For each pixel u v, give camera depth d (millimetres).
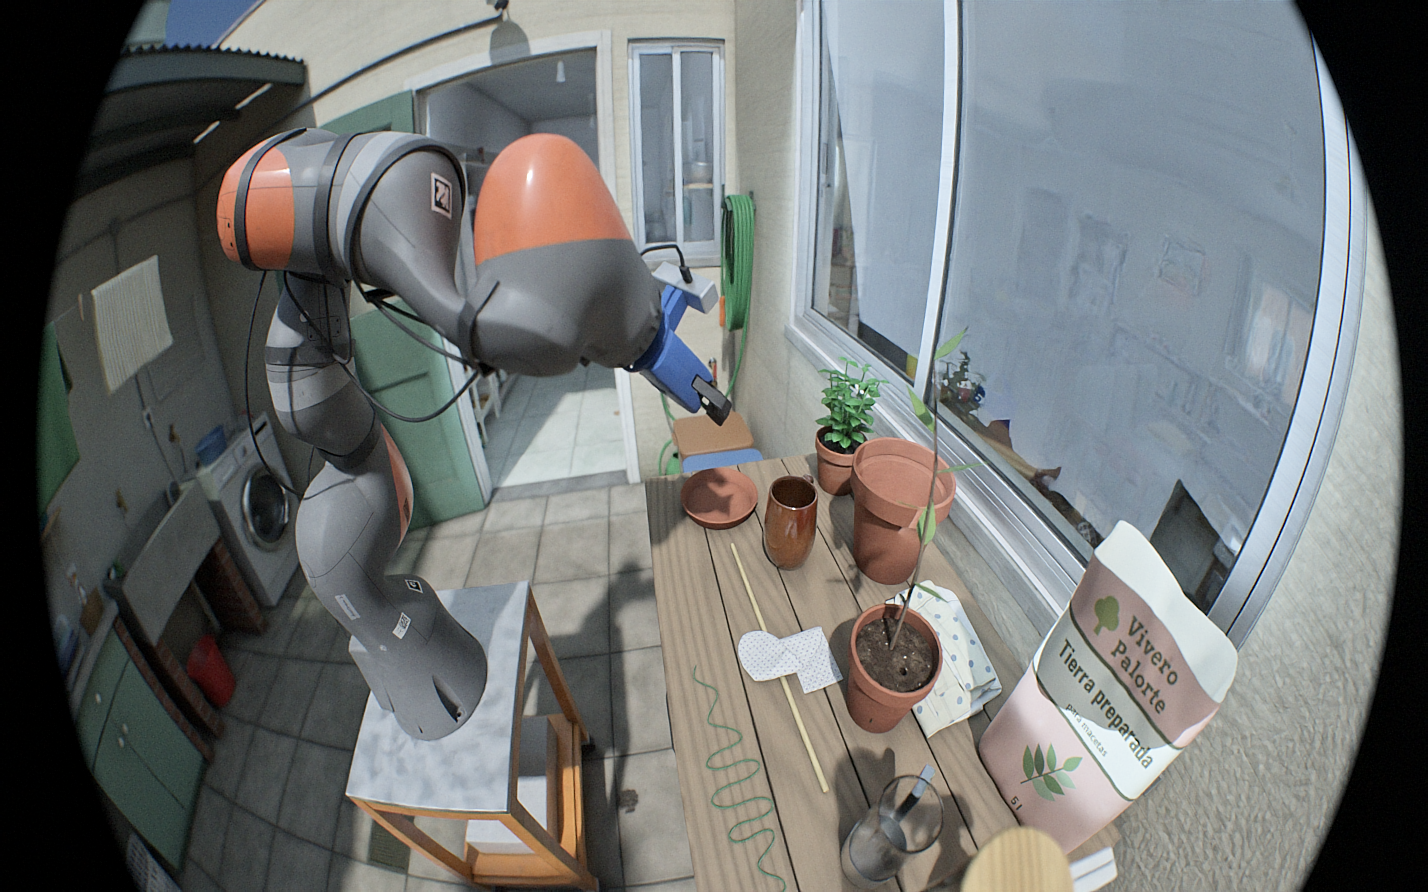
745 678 532
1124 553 281
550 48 1372
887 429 869
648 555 2010
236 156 880
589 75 3491
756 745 457
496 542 2044
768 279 1565
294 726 976
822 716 482
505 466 2617
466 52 1264
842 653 556
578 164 273
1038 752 307
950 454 697
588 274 291
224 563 1026
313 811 754
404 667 520
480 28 1230
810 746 445
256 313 1336
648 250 377
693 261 1992
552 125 5286
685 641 580
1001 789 353
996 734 375
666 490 864
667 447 2426
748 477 852
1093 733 241
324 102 1066
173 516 666
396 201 241
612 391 3505
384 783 469
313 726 1020
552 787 910
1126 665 216
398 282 265
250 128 870
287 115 973
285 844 584
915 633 463
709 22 1481
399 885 712
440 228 284
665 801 1123
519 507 2282
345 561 406
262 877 412
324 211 221
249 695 959
